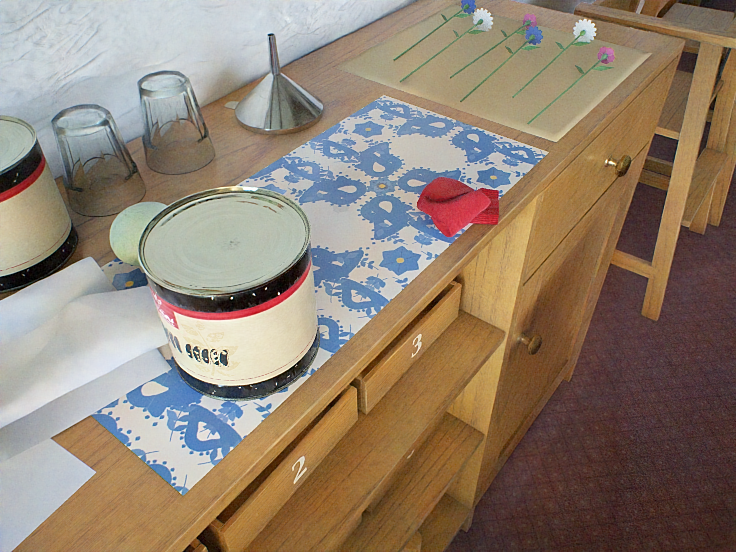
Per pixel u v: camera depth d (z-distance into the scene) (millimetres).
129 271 617
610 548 1294
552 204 805
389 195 710
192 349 467
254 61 922
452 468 1030
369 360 548
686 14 2073
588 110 854
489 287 874
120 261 629
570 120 834
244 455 466
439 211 662
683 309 1797
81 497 442
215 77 877
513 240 800
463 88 907
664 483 1400
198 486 447
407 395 821
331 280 605
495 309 891
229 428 482
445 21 1066
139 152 783
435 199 684
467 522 1292
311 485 727
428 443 1065
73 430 483
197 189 723
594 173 913
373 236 655
